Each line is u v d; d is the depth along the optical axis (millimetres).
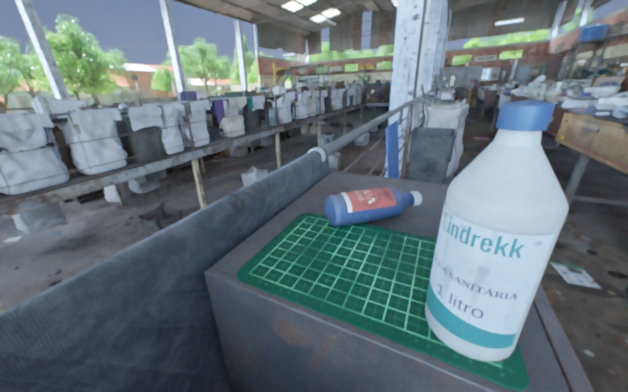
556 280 1628
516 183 195
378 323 302
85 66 28537
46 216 6164
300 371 374
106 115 4138
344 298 341
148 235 5602
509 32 23002
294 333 348
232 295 389
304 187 740
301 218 554
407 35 4850
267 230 518
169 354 384
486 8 23139
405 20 4783
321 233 494
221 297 407
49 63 11711
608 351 1213
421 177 2641
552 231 197
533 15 21987
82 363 290
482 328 236
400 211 518
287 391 412
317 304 333
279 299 347
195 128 5844
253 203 541
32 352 254
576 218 2321
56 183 3806
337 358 323
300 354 359
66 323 274
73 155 4107
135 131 4715
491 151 213
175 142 5422
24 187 3526
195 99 7279
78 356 286
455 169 3345
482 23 23594
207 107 5898
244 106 7423
